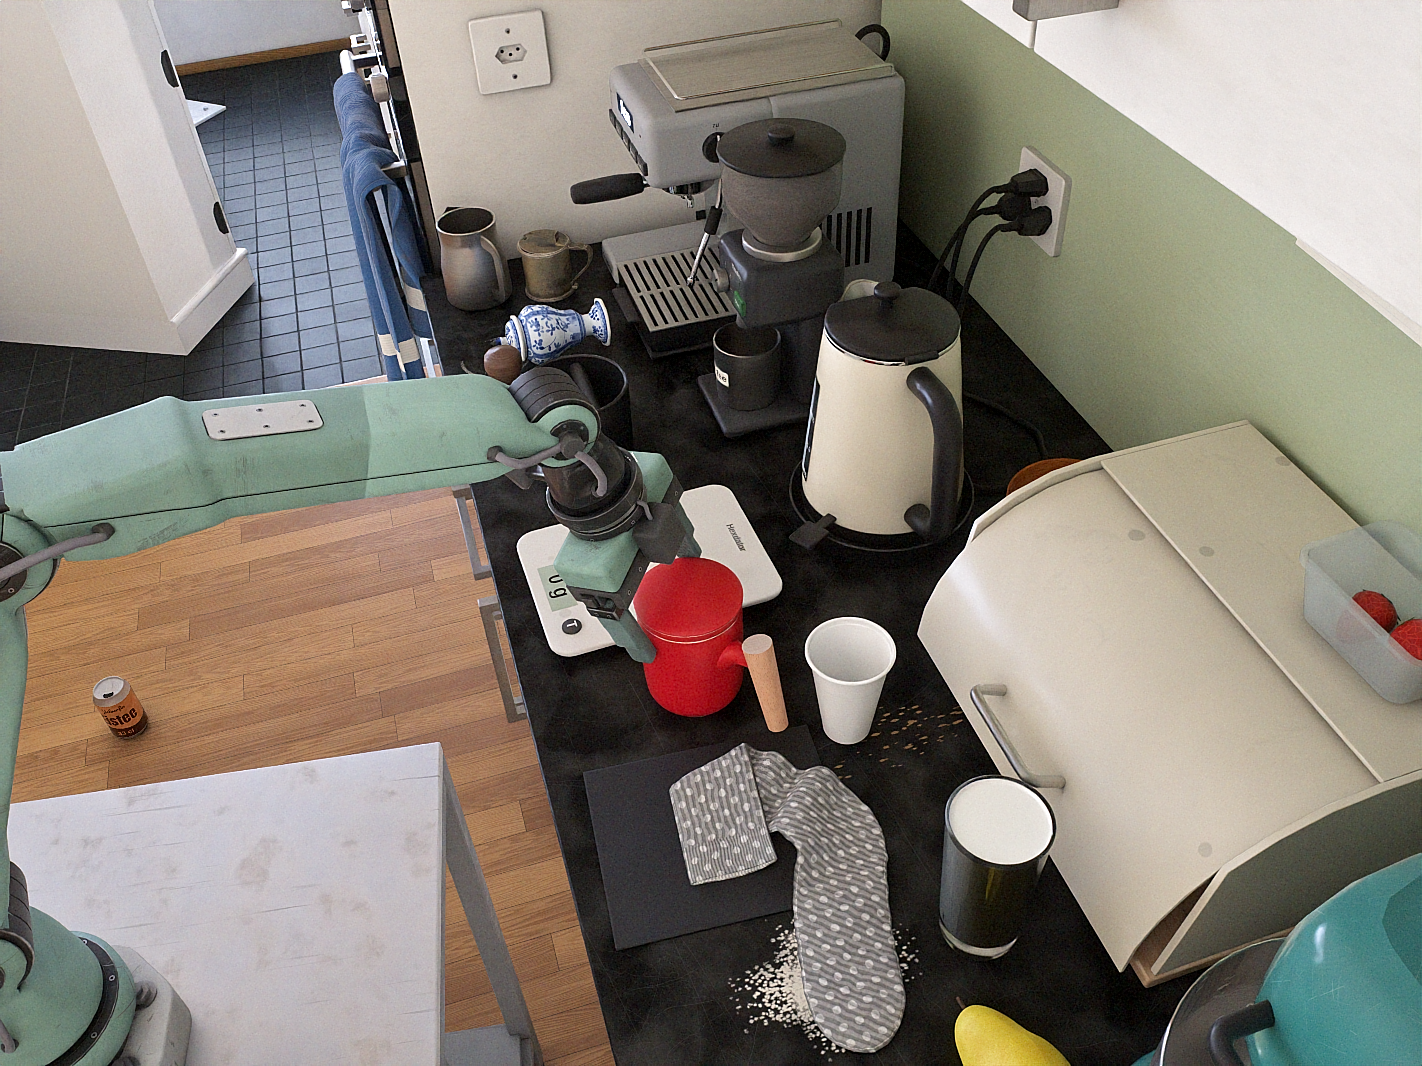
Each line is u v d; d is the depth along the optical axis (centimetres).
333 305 326.1
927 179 150.7
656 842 91.1
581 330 138.0
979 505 118.1
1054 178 119.8
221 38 456.8
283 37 463.3
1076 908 85.5
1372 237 34.6
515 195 153.4
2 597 63.9
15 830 113.6
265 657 230.1
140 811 114.6
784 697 101.3
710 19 146.2
